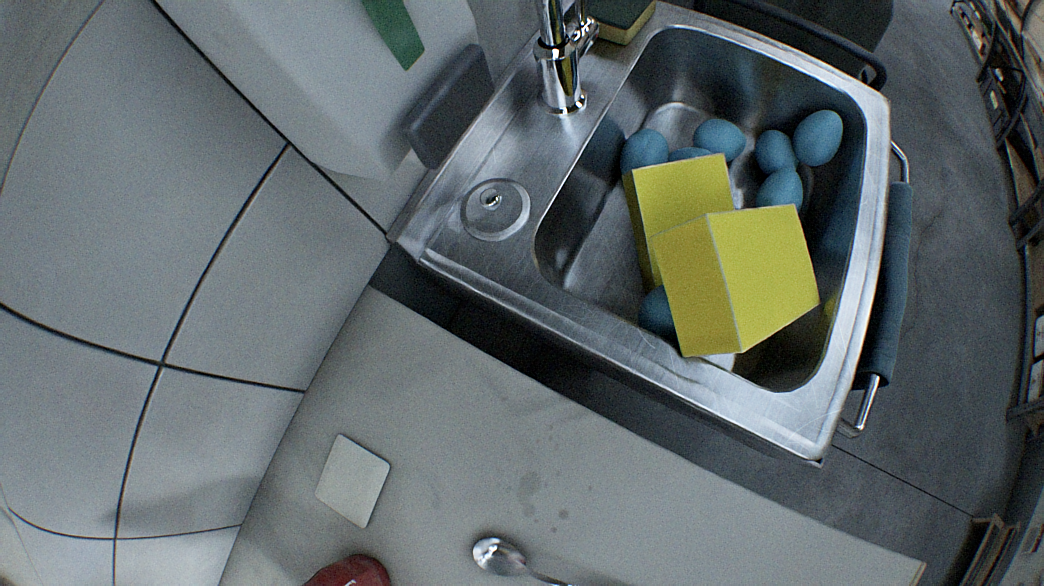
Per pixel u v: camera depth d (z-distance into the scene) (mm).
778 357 374
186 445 218
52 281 105
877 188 319
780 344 384
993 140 1063
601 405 1136
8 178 57
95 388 142
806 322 345
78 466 129
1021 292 848
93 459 142
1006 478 633
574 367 1183
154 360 184
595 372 1167
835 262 331
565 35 325
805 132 392
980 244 986
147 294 164
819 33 447
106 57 91
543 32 316
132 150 128
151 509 193
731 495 249
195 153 162
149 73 118
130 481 173
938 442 855
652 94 514
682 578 237
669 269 302
